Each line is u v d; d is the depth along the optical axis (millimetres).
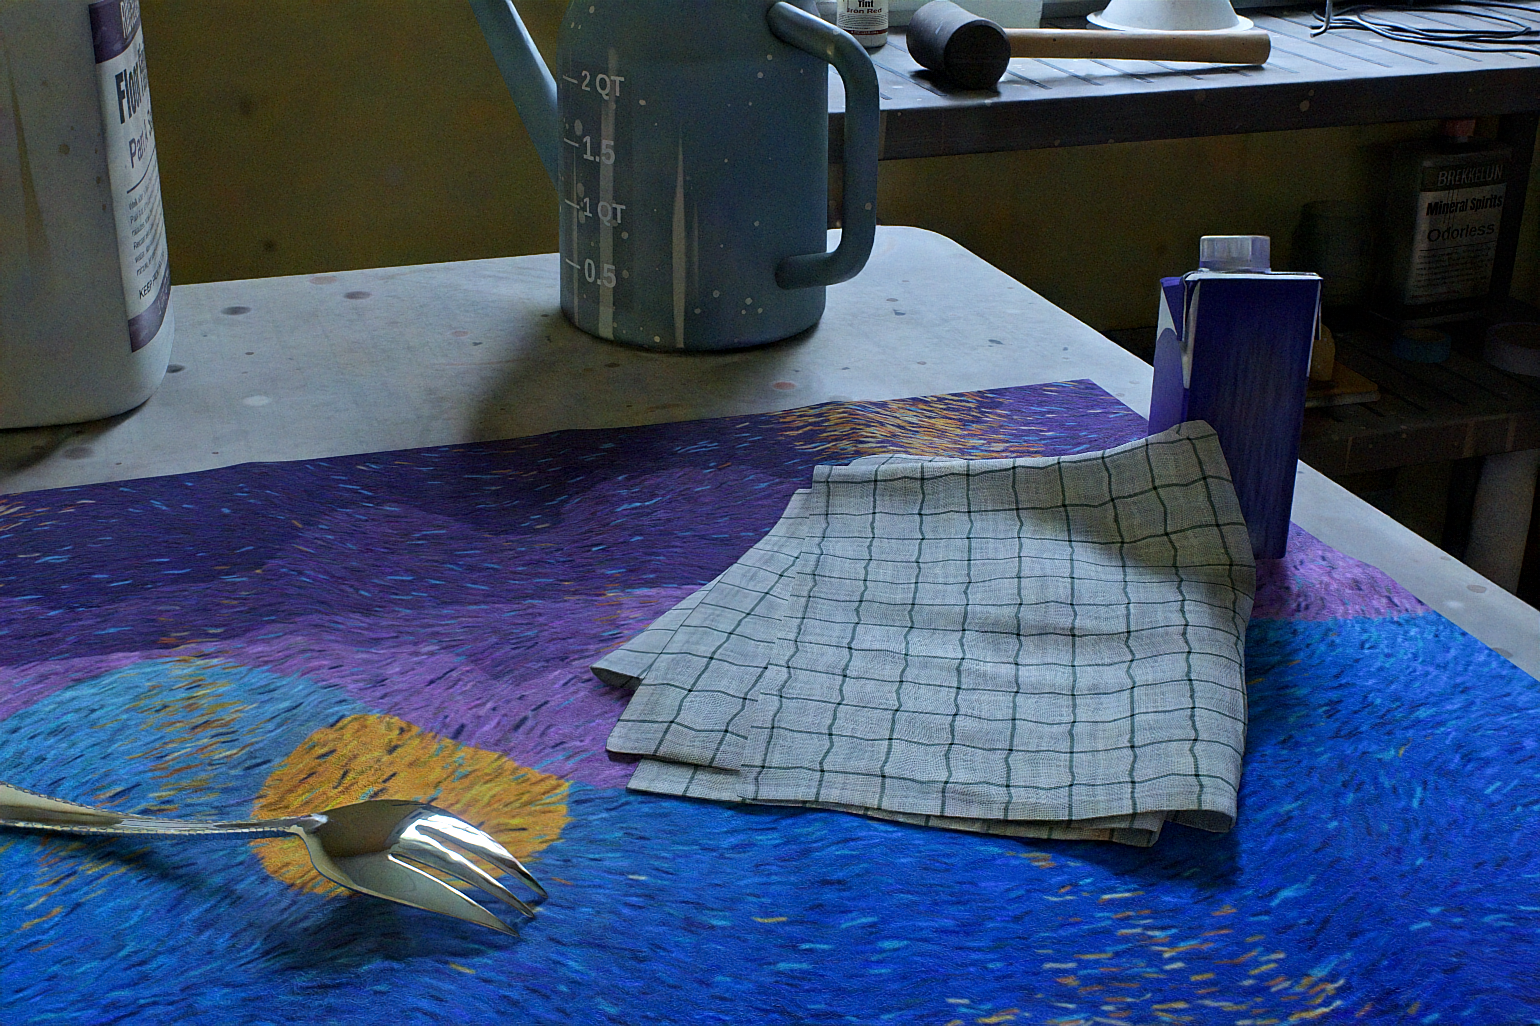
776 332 959
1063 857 551
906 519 737
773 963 506
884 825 562
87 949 508
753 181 922
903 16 1793
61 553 728
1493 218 1997
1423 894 534
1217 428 708
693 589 703
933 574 697
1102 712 605
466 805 573
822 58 890
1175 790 558
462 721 614
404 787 578
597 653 660
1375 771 594
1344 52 1689
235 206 1688
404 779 581
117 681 639
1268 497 721
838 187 1489
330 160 1700
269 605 683
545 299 1028
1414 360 1912
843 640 648
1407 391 1835
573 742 606
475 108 1725
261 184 1688
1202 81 1570
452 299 1026
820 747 590
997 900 532
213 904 527
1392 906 525
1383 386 1846
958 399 888
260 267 1716
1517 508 1985
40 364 832
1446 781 591
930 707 611
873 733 596
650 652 646
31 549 731
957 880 539
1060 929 520
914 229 1160
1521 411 1791
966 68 1518
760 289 945
